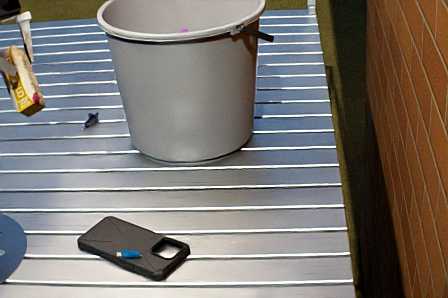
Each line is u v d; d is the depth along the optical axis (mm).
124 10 1309
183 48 1132
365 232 2219
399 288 1389
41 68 1663
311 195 1161
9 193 1212
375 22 1823
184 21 1375
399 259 1399
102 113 1446
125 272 1021
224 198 1168
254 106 1304
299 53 1648
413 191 1223
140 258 1028
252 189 1197
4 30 1911
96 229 1092
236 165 1251
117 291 987
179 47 1130
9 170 1277
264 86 1508
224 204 1154
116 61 1207
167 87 1172
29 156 1327
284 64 1600
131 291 986
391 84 1523
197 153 1244
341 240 1057
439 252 970
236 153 1285
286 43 1701
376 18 1794
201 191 1189
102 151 1317
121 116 1430
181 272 1016
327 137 1315
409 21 1229
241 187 1196
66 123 1425
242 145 1300
